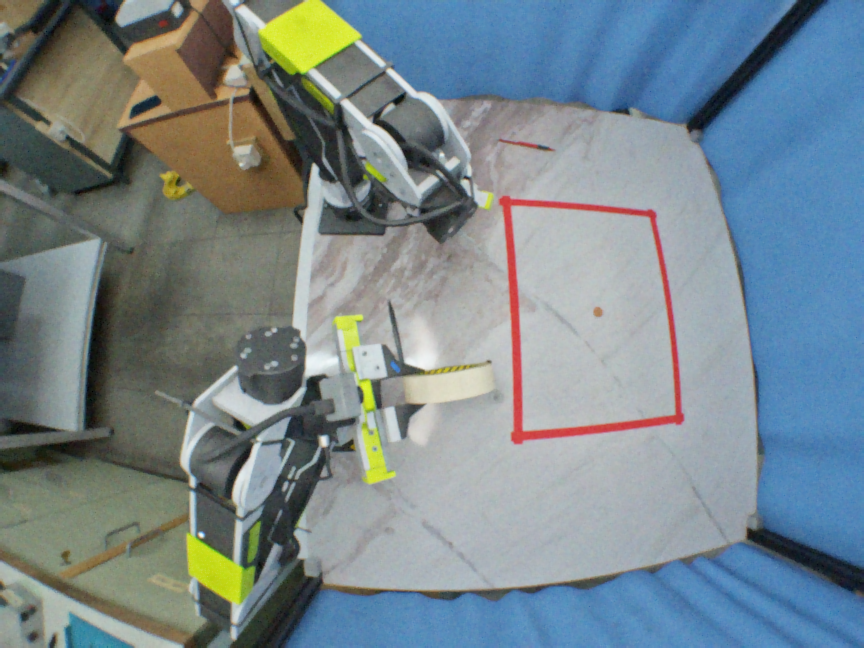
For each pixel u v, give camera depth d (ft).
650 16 1.449
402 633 1.331
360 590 2.305
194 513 0.775
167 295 4.562
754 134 1.749
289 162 3.710
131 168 5.141
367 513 1.806
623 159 2.247
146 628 1.174
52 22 2.628
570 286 2.052
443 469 1.854
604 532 1.746
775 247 1.730
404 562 1.742
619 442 1.856
